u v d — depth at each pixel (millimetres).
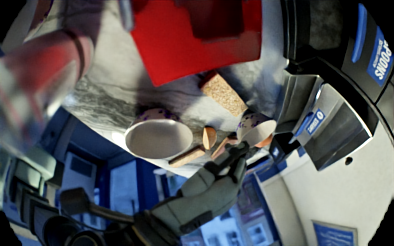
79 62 58
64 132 485
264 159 594
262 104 234
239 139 224
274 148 443
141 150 180
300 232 421
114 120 166
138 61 114
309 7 55
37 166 147
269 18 94
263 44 127
